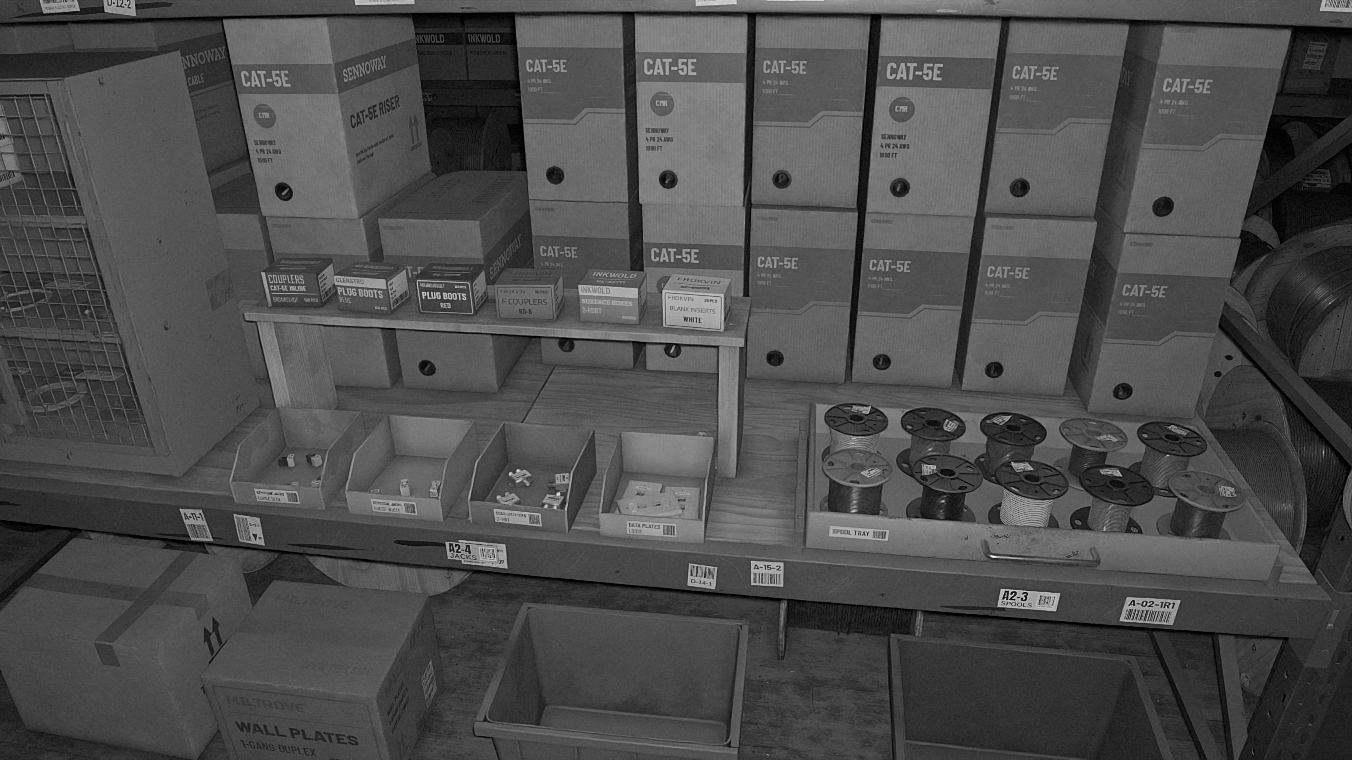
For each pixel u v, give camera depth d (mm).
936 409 1817
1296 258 3618
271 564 2829
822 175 1997
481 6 1251
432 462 1881
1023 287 2013
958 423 1869
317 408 2018
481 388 2156
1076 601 1549
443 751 2189
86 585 2204
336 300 1851
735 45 1876
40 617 2106
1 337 2146
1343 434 1531
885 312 2096
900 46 1824
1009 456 1727
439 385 2168
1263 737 1662
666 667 2213
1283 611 1498
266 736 2071
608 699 2277
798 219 2016
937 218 1979
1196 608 1520
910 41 1817
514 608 2646
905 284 2058
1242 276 3831
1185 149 1768
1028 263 1987
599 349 2249
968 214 1954
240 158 2539
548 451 1849
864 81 1894
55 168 1915
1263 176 4497
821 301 2095
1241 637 2340
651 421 2035
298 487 1725
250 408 2079
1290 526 2427
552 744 1894
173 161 1767
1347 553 1446
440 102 5745
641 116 1969
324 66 1842
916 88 1855
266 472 1851
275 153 1945
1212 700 2288
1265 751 1650
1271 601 1492
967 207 1948
